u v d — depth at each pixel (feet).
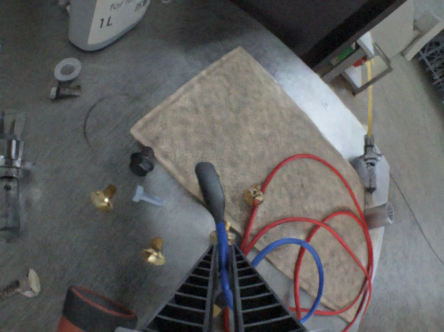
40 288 0.417
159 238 0.598
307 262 0.807
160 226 0.635
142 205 0.631
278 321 0.251
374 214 0.999
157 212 0.644
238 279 0.371
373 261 0.982
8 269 0.398
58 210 0.514
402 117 11.593
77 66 0.643
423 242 8.414
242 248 0.704
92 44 0.657
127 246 0.576
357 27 1.776
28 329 0.382
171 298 0.306
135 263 0.570
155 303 0.553
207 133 0.790
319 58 2.242
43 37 0.611
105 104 0.669
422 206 9.427
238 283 0.371
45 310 0.406
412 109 14.708
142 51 0.794
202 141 0.771
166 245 0.625
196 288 0.344
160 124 0.720
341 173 1.068
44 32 0.618
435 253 9.017
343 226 0.960
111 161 0.628
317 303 0.712
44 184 0.512
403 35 5.972
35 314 0.394
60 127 0.578
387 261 6.152
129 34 0.792
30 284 0.374
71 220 0.525
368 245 1.000
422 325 6.279
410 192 8.719
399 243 6.891
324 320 0.771
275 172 0.849
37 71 0.573
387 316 5.455
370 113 8.558
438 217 10.950
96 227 0.553
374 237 1.063
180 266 0.622
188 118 0.774
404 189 8.331
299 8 2.108
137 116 0.707
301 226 0.846
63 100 0.602
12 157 0.401
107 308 0.395
